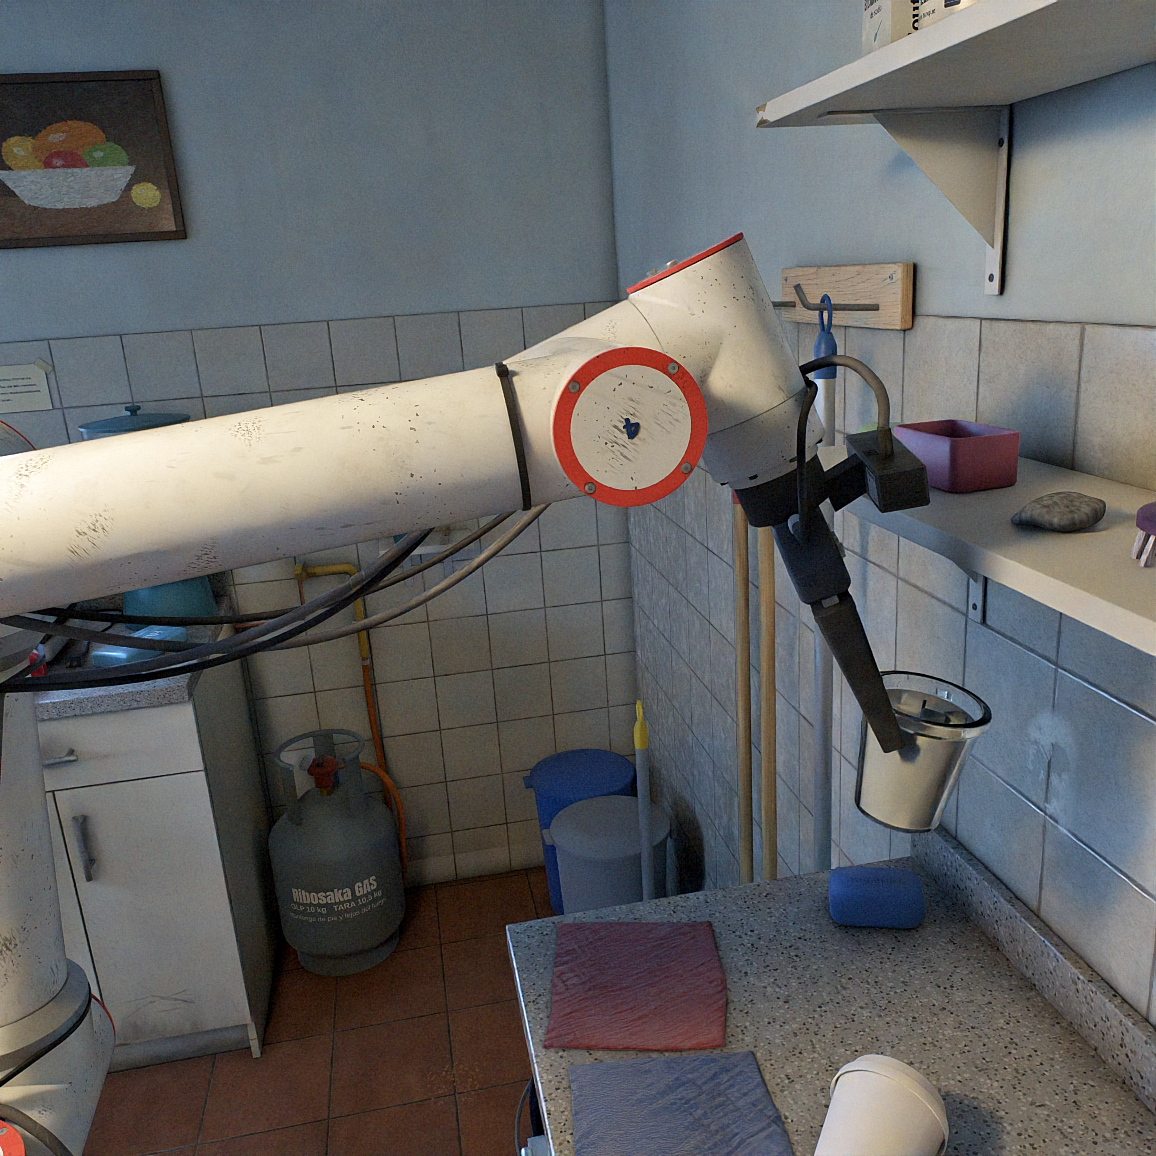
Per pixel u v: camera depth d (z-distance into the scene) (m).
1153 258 0.758
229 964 2.106
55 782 1.934
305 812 2.388
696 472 1.969
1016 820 1.016
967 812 1.108
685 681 2.232
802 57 1.308
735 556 1.641
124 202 2.199
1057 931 0.968
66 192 2.173
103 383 2.292
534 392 0.508
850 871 1.121
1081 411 0.851
